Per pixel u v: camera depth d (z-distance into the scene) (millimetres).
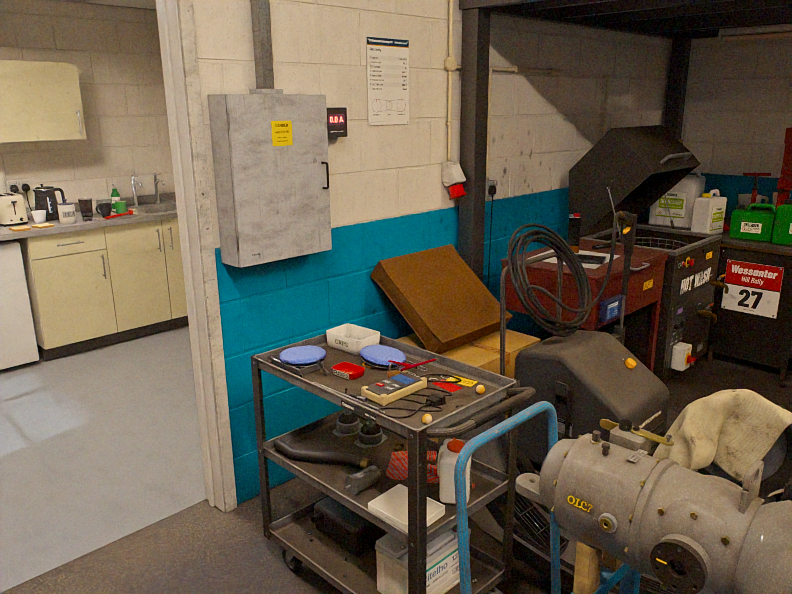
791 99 4489
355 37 2811
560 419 2658
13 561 2503
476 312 3139
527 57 3682
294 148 2534
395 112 3049
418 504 1772
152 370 4296
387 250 3191
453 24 3215
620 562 1613
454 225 3512
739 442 2235
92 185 4958
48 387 4050
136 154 5147
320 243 2714
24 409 3759
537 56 3751
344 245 2990
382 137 3029
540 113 3871
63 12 4599
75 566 2476
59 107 4419
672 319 3747
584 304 2832
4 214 4297
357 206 3001
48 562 2496
